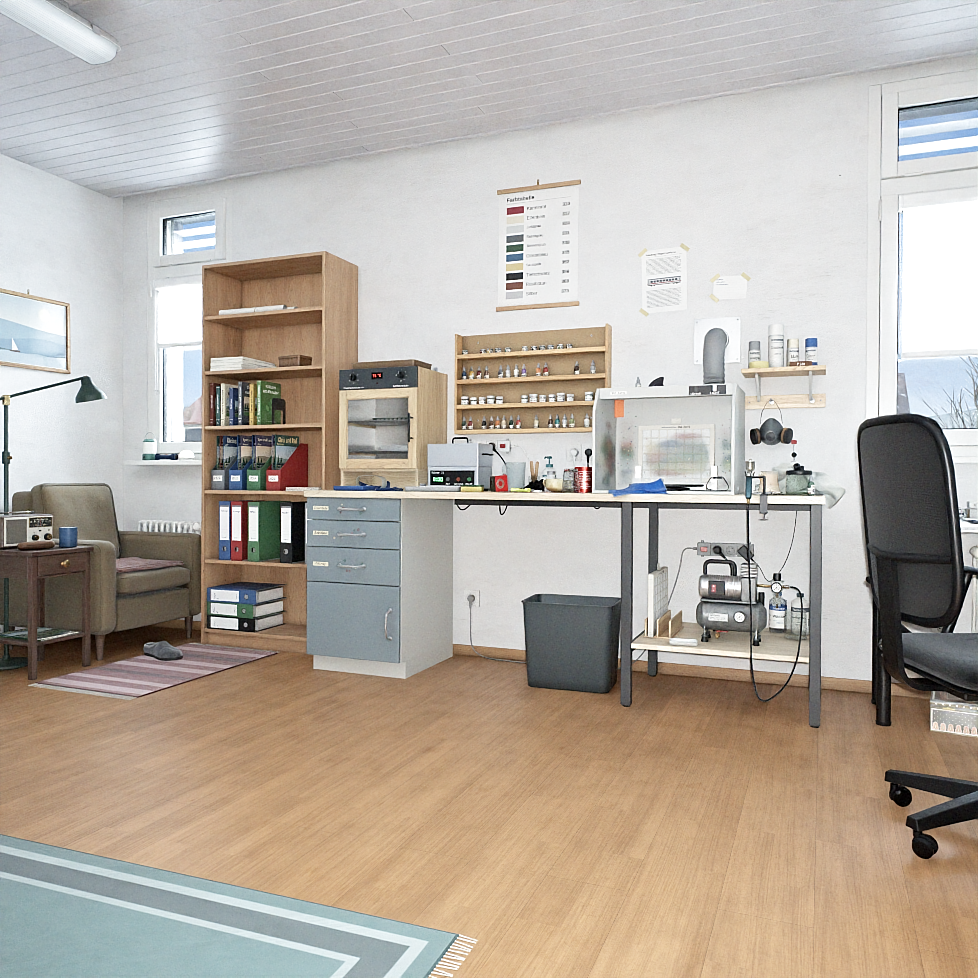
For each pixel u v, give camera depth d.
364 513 3.747
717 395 3.346
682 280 3.815
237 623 4.407
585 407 3.991
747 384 3.711
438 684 3.640
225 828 2.134
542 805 2.294
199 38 3.200
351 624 3.777
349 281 4.381
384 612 3.711
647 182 3.877
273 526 4.465
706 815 2.231
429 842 2.057
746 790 2.412
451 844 2.046
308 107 3.790
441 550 4.084
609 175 3.946
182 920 1.680
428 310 4.318
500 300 4.159
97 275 4.943
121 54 3.324
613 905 1.757
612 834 2.109
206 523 4.491
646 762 2.647
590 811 2.254
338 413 4.291
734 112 3.725
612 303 3.944
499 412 4.162
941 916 1.719
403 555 3.715
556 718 3.130
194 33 3.164
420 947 1.587
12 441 4.433
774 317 3.665
